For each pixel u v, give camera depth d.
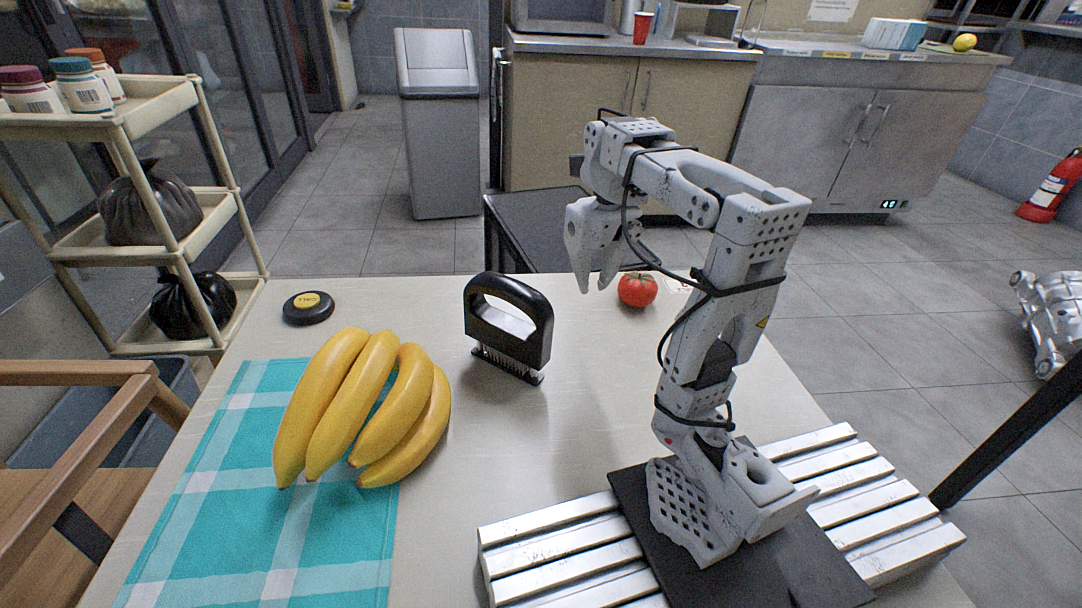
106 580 0.357
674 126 2.120
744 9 2.366
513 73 1.923
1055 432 1.489
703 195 0.288
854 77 2.097
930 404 1.558
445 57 2.050
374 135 3.427
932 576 0.392
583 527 0.369
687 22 2.371
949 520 1.228
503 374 0.552
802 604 0.327
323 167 2.898
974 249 2.477
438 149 2.197
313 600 0.352
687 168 0.334
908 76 2.124
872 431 1.453
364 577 0.367
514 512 0.417
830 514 0.388
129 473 0.660
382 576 0.368
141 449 0.920
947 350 1.790
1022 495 1.299
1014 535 1.204
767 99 2.061
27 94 0.837
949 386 1.632
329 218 2.373
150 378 0.542
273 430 0.472
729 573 0.341
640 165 0.336
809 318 1.908
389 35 4.072
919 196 2.477
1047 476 1.354
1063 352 1.603
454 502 0.422
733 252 0.273
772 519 0.302
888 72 2.102
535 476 0.447
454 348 0.583
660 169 0.319
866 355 1.742
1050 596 1.088
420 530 0.400
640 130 0.356
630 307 0.672
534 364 0.511
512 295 0.478
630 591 0.333
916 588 0.383
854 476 0.419
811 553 0.356
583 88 1.973
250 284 1.425
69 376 0.542
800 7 2.391
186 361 1.079
